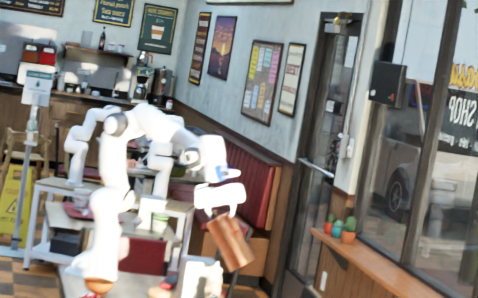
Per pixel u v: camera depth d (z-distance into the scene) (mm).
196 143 4065
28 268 7304
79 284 4226
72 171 7346
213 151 4010
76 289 4139
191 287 4257
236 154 8991
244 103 9333
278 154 8107
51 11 12635
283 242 7693
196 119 11411
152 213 5646
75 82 12832
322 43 7546
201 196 4057
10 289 6738
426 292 5089
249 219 8169
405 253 5609
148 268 4952
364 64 6515
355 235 6361
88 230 4948
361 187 6435
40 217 9293
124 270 4918
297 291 7359
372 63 6393
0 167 11728
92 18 12779
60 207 5844
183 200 8731
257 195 8111
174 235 5615
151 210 5643
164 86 12771
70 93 12477
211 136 4023
